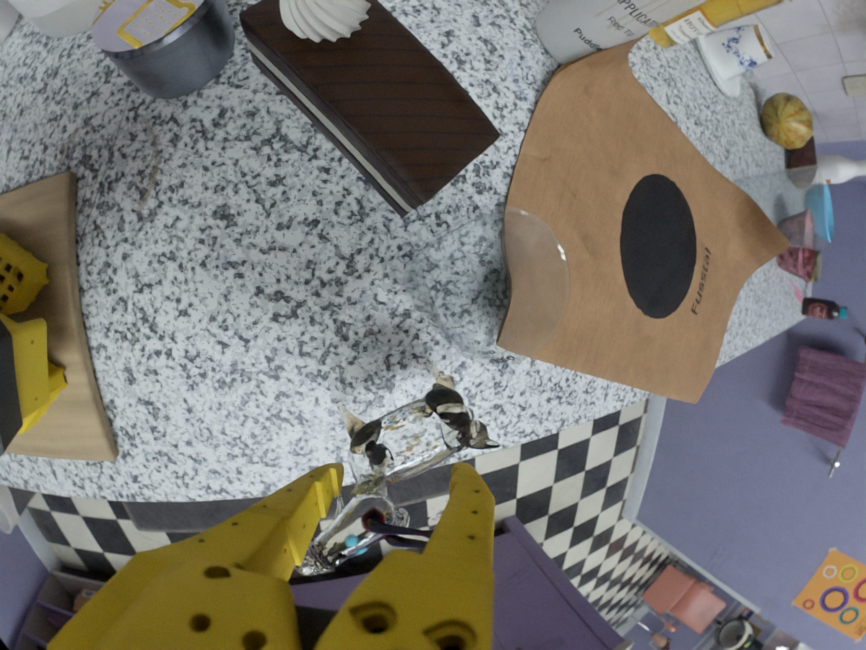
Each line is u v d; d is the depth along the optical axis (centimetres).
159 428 12.9
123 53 6.3
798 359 83.9
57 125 8.0
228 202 12.9
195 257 12.7
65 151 8.7
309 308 15.1
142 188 11.1
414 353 17.4
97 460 10.7
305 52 9.5
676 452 151.0
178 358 13.0
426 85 11.4
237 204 13.1
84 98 8.4
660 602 215.1
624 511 185.0
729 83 26.0
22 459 8.7
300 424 15.8
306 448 16.0
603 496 171.8
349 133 11.5
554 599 93.3
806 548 66.2
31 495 53.1
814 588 52.2
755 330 35.7
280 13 8.7
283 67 10.1
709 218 26.2
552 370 21.1
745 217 25.6
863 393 57.6
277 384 15.1
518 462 139.2
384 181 13.3
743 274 29.0
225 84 11.6
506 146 17.4
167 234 12.0
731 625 171.5
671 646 210.8
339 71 10.1
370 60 10.4
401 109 11.2
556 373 21.3
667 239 23.7
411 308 17.0
